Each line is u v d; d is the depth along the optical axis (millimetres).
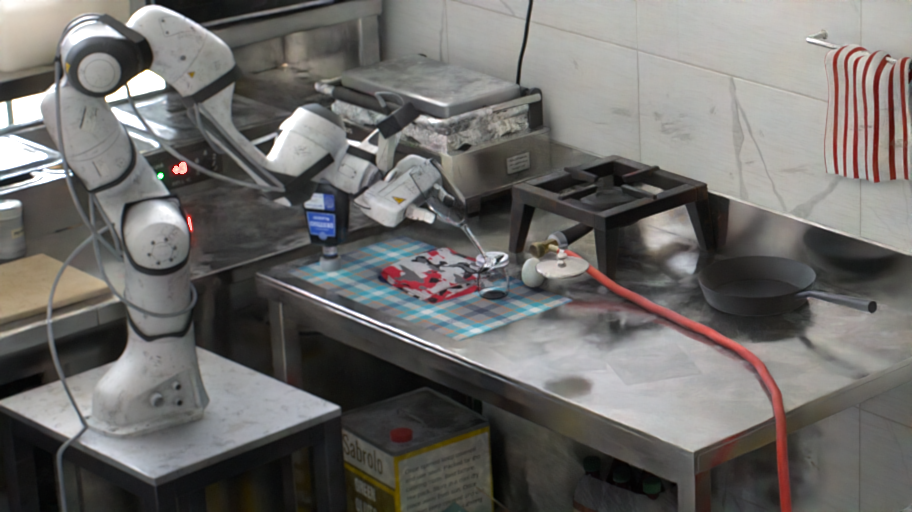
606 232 4854
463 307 4778
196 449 4378
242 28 5387
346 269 4965
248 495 5176
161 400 4459
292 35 5881
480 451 5074
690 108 5066
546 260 4661
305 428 4497
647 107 5154
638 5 5096
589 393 4403
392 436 4980
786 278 4891
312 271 4955
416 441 4987
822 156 4845
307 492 5105
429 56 5606
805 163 4881
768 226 4960
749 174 4996
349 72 5381
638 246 5089
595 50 5220
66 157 4331
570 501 5204
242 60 5836
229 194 5402
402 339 4668
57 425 4472
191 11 5290
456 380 4619
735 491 5260
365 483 5041
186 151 5372
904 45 4631
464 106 5202
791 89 4858
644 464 4308
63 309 4785
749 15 4887
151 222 4338
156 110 5565
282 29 5462
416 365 4693
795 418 4353
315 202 4898
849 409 4966
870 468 4967
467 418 5090
